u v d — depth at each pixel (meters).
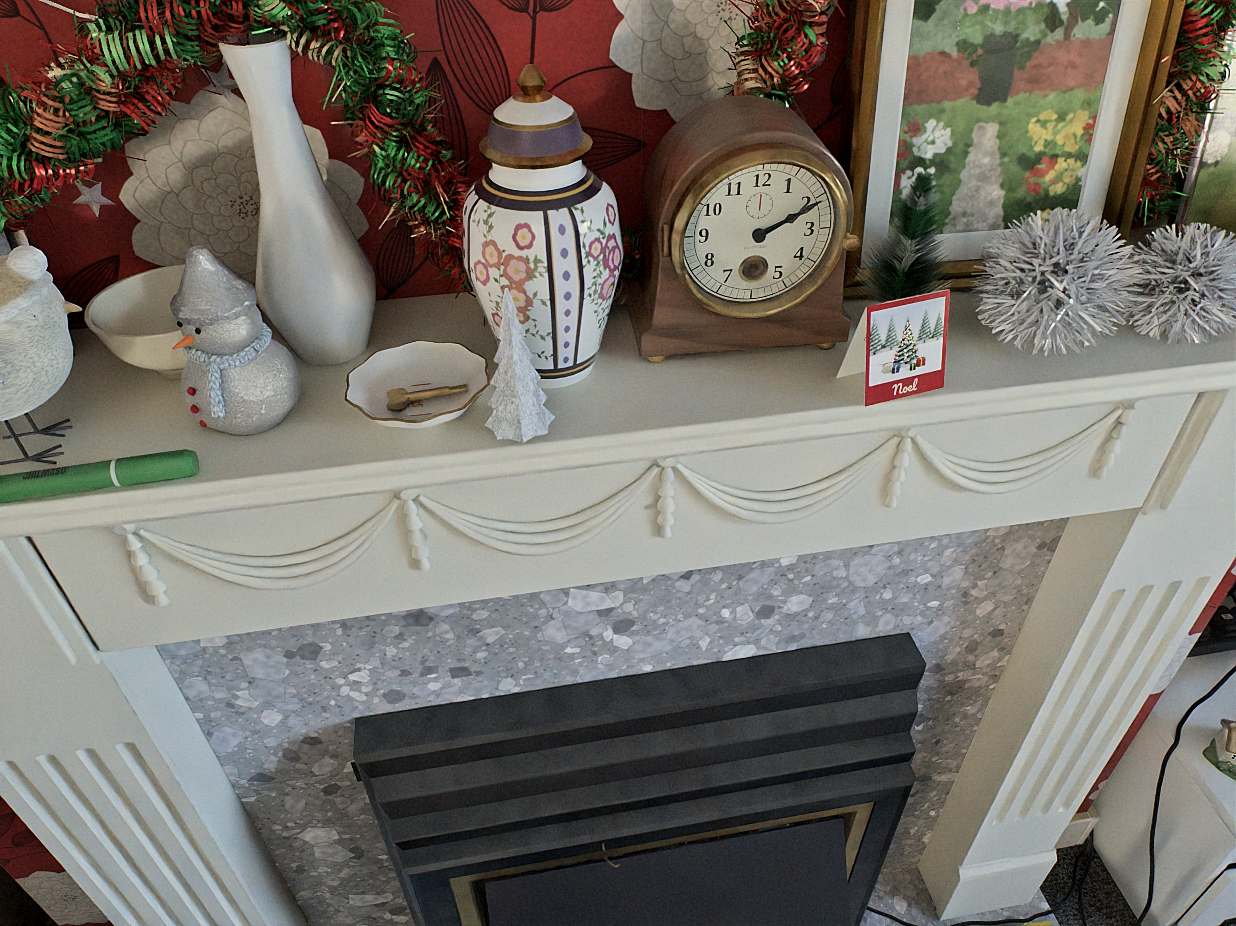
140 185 0.609
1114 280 0.572
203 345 0.518
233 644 0.880
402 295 0.696
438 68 0.596
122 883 0.975
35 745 0.807
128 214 0.620
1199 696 1.425
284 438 0.560
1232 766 1.311
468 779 0.960
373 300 0.611
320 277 0.575
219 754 0.986
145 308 0.630
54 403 0.591
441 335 0.653
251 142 0.605
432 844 0.943
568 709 0.992
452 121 0.620
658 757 0.985
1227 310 0.605
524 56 0.601
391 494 0.691
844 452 0.751
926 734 1.240
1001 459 0.791
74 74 0.495
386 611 0.773
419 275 0.688
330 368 0.621
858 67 0.601
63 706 0.781
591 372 0.614
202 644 0.872
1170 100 0.643
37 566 0.672
